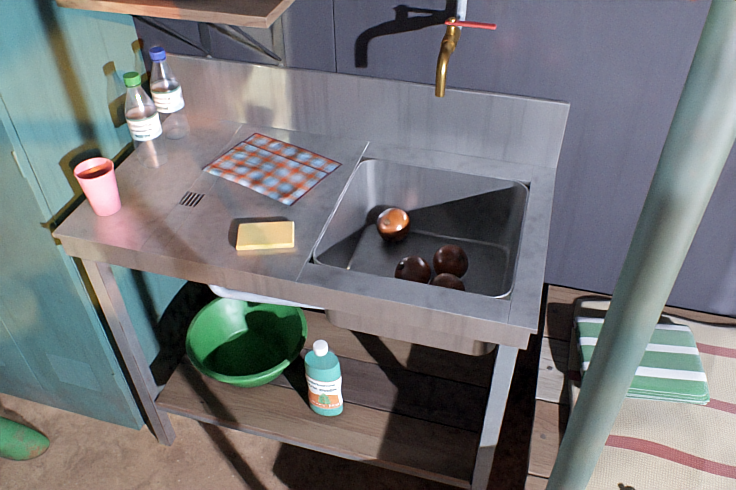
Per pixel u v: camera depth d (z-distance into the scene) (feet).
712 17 0.902
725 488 3.964
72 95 4.356
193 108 5.203
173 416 6.157
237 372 5.649
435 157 4.766
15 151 3.958
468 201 4.753
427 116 4.654
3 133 3.880
